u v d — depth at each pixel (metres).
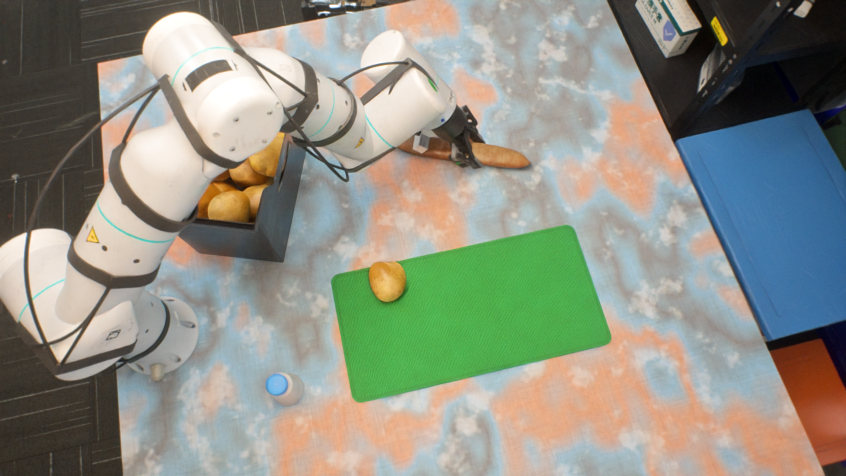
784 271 1.385
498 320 1.163
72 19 2.393
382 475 1.063
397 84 0.971
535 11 1.447
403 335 1.152
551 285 1.189
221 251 1.179
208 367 1.133
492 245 1.220
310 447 1.080
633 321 1.166
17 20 2.391
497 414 1.102
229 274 1.201
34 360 1.891
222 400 1.110
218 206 1.033
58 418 1.826
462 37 1.418
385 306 1.173
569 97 1.356
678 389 1.118
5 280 0.762
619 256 1.216
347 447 1.080
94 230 0.690
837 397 1.613
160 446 1.080
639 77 1.377
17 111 2.233
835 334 1.742
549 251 1.215
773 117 1.539
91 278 0.704
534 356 1.137
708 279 1.198
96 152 2.168
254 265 1.208
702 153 1.497
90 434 1.809
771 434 1.088
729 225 1.427
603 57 1.398
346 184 1.275
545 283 1.190
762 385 1.121
